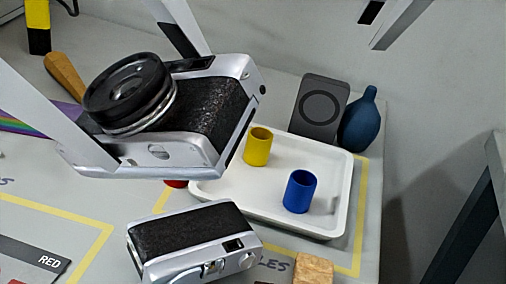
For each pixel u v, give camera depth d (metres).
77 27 0.880
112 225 0.546
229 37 0.908
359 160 0.723
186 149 0.260
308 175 0.607
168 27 0.297
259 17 0.875
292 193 0.592
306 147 0.700
